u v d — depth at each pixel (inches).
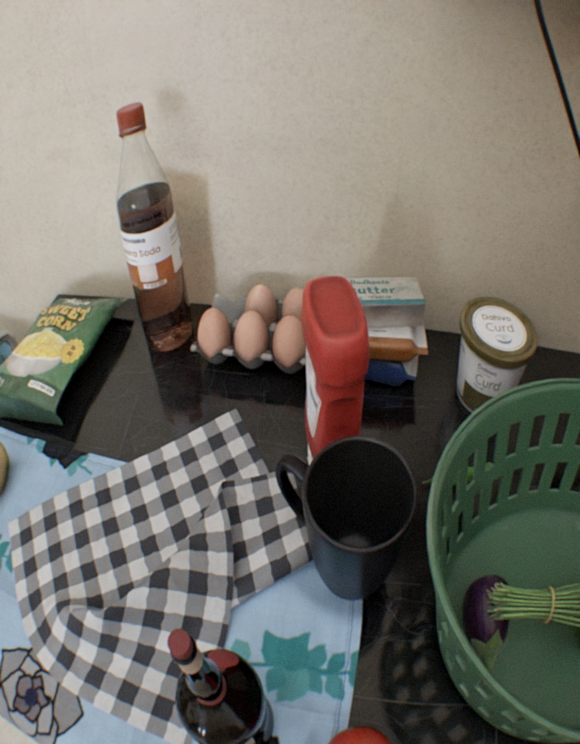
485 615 12.29
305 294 14.76
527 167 17.67
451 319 23.35
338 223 21.72
